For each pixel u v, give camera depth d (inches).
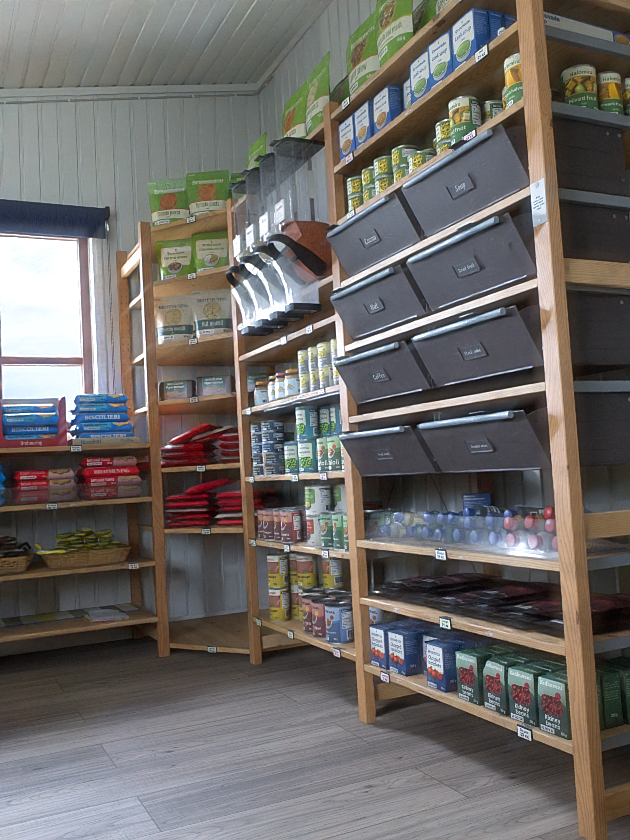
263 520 114.40
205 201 130.69
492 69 68.98
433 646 76.51
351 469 89.10
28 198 141.41
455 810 64.25
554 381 59.93
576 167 64.77
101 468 127.44
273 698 99.34
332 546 96.59
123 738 87.10
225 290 130.99
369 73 86.67
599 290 63.76
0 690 110.81
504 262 64.64
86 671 119.24
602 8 71.67
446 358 71.50
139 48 137.65
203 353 137.13
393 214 77.99
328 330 97.94
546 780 69.16
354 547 88.83
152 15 127.91
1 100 141.01
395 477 117.47
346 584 133.69
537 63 60.89
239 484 154.24
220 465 122.64
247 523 118.73
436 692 75.24
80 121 146.53
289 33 144.45
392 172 82.88
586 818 58.03
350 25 128.23
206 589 149.98
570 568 58.91
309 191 94.16
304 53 143.65
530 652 71.05
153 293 135.55
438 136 75.70
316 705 95.33
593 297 64.44
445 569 108.05
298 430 102.94
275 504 142.16
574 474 59.15
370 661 88.15
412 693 90.67
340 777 72.56
